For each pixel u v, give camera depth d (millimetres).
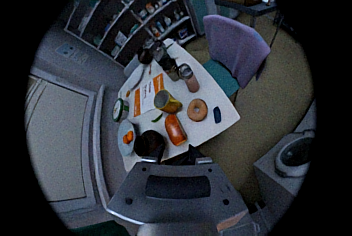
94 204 262
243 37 217
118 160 596
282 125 407
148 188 62
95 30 686
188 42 1394
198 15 827
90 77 638
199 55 1198
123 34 863
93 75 685
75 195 192
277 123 456
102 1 316
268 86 566
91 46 677
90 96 665
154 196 58
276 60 463
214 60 601
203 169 96
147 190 60
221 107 275
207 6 685
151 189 61
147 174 89
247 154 621
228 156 738
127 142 474
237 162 663
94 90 747
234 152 711
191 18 917
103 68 878
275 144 433
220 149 807
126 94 654
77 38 474
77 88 524
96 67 758
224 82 531
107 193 337
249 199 432
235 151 708
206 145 903
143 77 583
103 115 665
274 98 508
